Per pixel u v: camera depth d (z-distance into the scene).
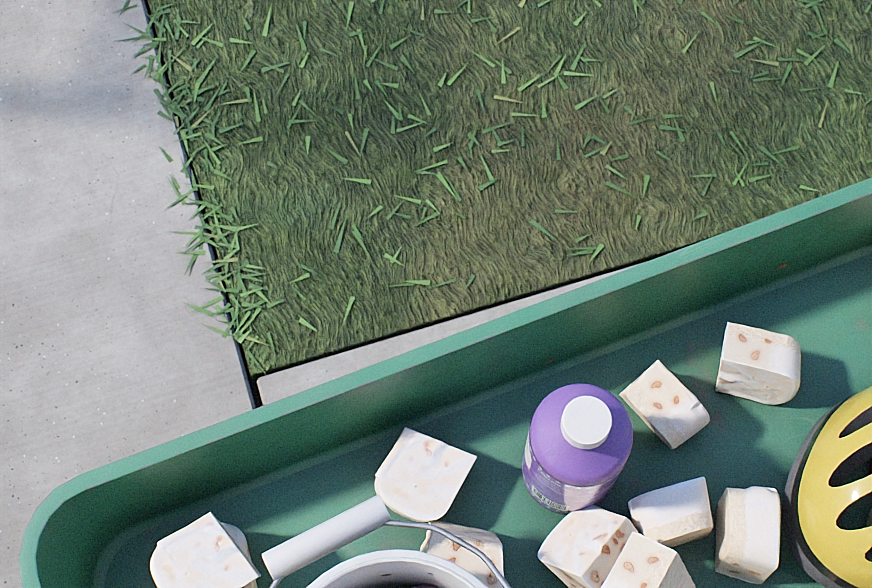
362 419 1.076
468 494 1.097
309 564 1.080
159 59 1.487
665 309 1.114
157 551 1.011
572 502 1.035
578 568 1.010
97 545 1.071
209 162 1.448
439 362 1.034
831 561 1.014
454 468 1.067
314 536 0.972
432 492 1.061
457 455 1.071
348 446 1.108
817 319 1.141
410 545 1.084
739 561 1.037
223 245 1.419
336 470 1.103
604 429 0.944
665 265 1.045
